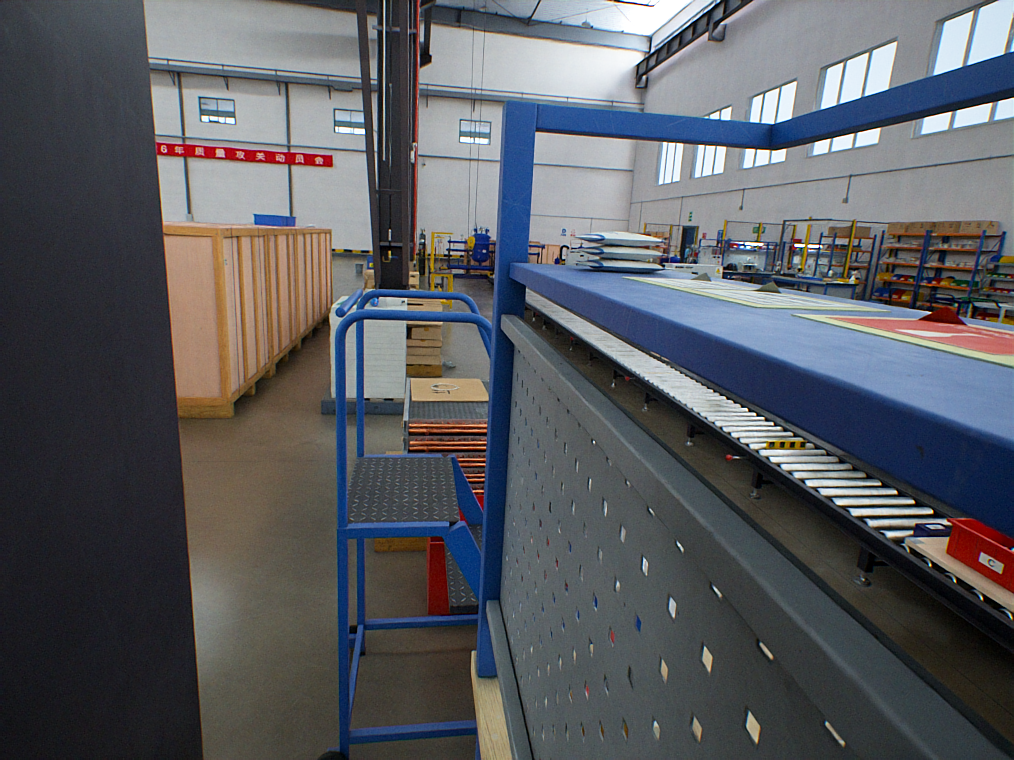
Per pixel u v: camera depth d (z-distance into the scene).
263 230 5.357
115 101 0.214
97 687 0.210
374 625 2.076
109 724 0.219
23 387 0.167
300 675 1.988
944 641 2.352
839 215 15.162
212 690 1.908
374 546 2.810
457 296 1.846
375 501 1.620
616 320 0.360
